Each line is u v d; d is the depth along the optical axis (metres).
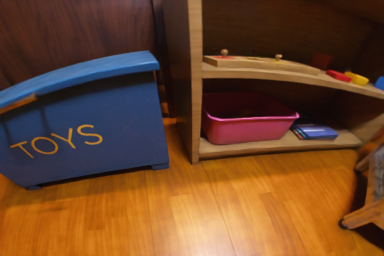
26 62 0.383
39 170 0.465
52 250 0.424
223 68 0.277
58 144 0.385
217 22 0.308
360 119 0.505
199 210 0.474
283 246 0.389
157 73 1.011
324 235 0.389
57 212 0.501
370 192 0.327
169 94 0.648
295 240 0.394
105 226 0.463
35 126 0.315
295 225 0.419
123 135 0.401
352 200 0.441
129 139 0.417
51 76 0.292
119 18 0.314
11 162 0.401
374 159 0.382
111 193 0.530
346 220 0.367
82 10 0.256
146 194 0.518
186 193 0.510
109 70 0.226
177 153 0.615
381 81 0.284
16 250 0.423
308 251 0.371
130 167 0.532
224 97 0.568
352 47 0.312
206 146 0.544
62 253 0.418
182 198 0.501
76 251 0.421
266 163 0.560
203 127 0.558
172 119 0.763
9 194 0.569
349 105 0.527
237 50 0.410
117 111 0.330
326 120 0.641
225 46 0.396
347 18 0.212
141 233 0.445
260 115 0.632
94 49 0.419
